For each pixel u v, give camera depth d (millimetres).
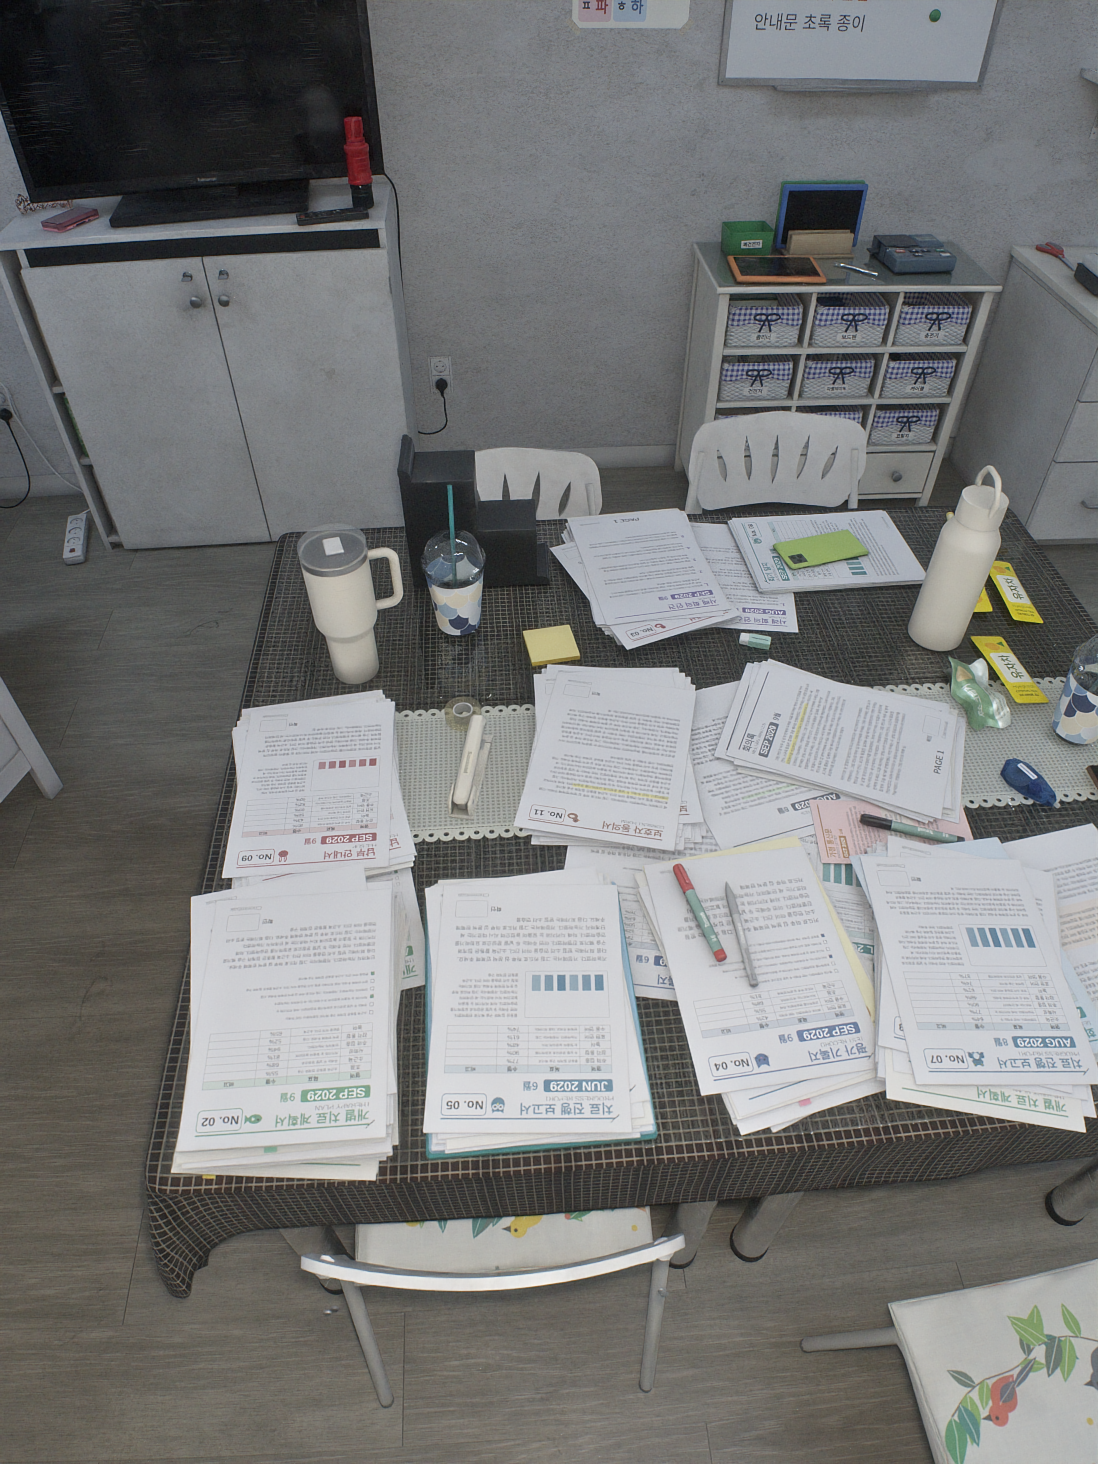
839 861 1185
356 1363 1409
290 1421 1353
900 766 1288
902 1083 967
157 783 2235
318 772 1280
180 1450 1324
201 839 2119
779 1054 1001
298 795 1251
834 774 1278
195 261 2279
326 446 2681
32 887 2025
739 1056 1000
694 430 2896
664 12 2268
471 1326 1447
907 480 2918
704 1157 938
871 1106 975
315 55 2142
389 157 2473
